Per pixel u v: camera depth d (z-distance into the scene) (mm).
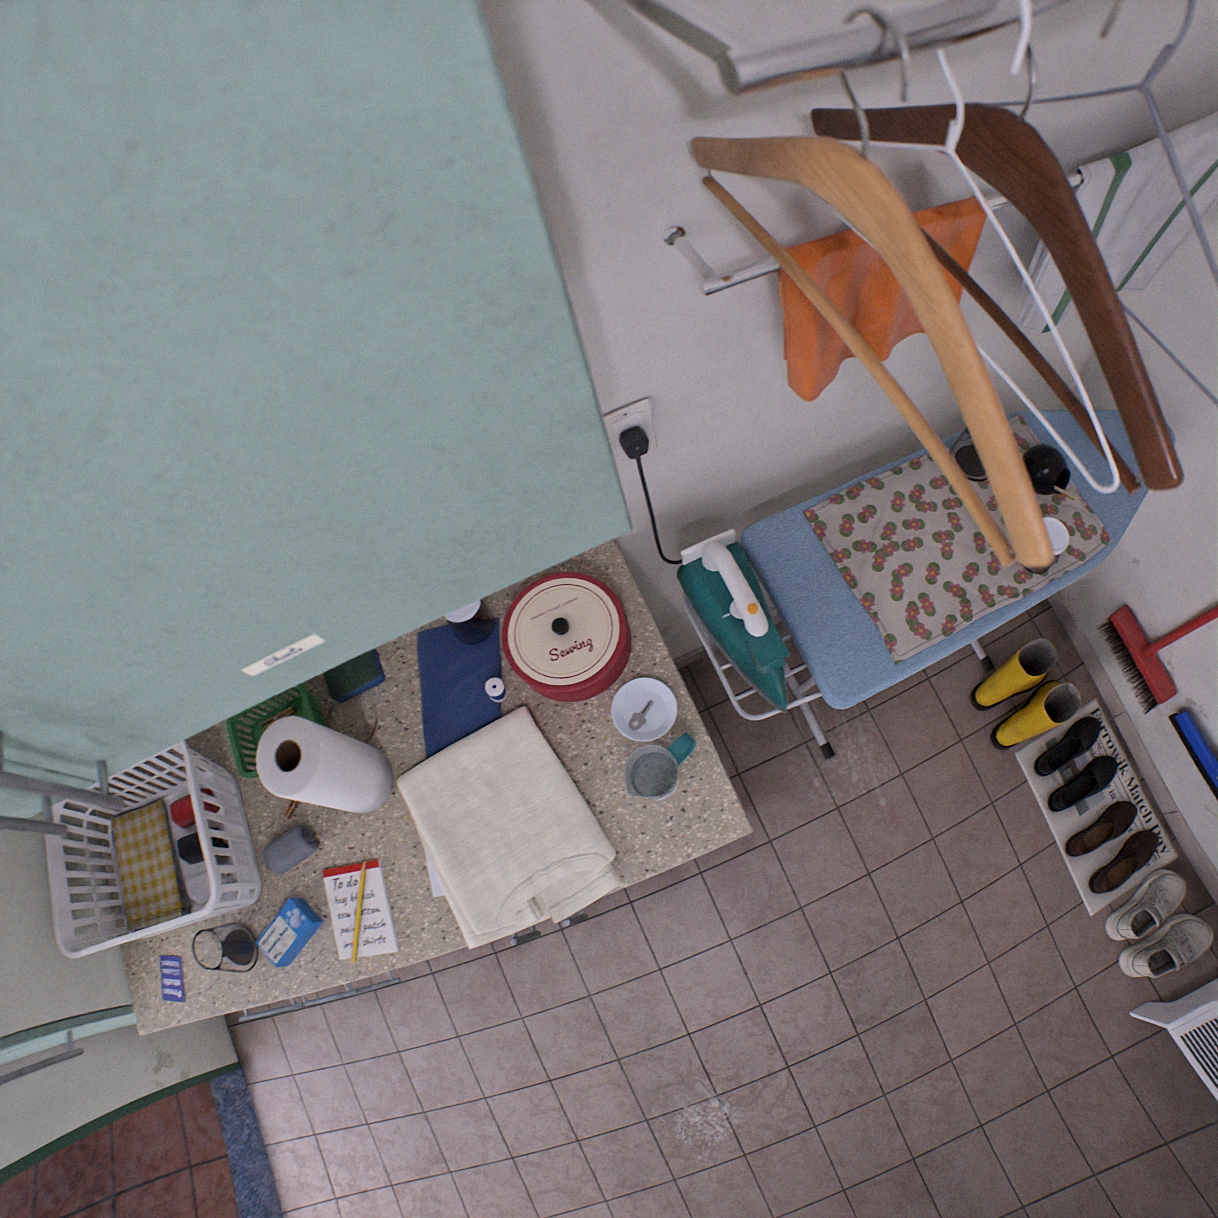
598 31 418
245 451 313
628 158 543
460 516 438
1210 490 1054
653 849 947
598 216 594
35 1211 1616
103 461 271
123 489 292
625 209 597
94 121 157
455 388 339
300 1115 1612
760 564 1096
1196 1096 1261
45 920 889
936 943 1536
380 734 1081
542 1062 1599
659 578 1382
